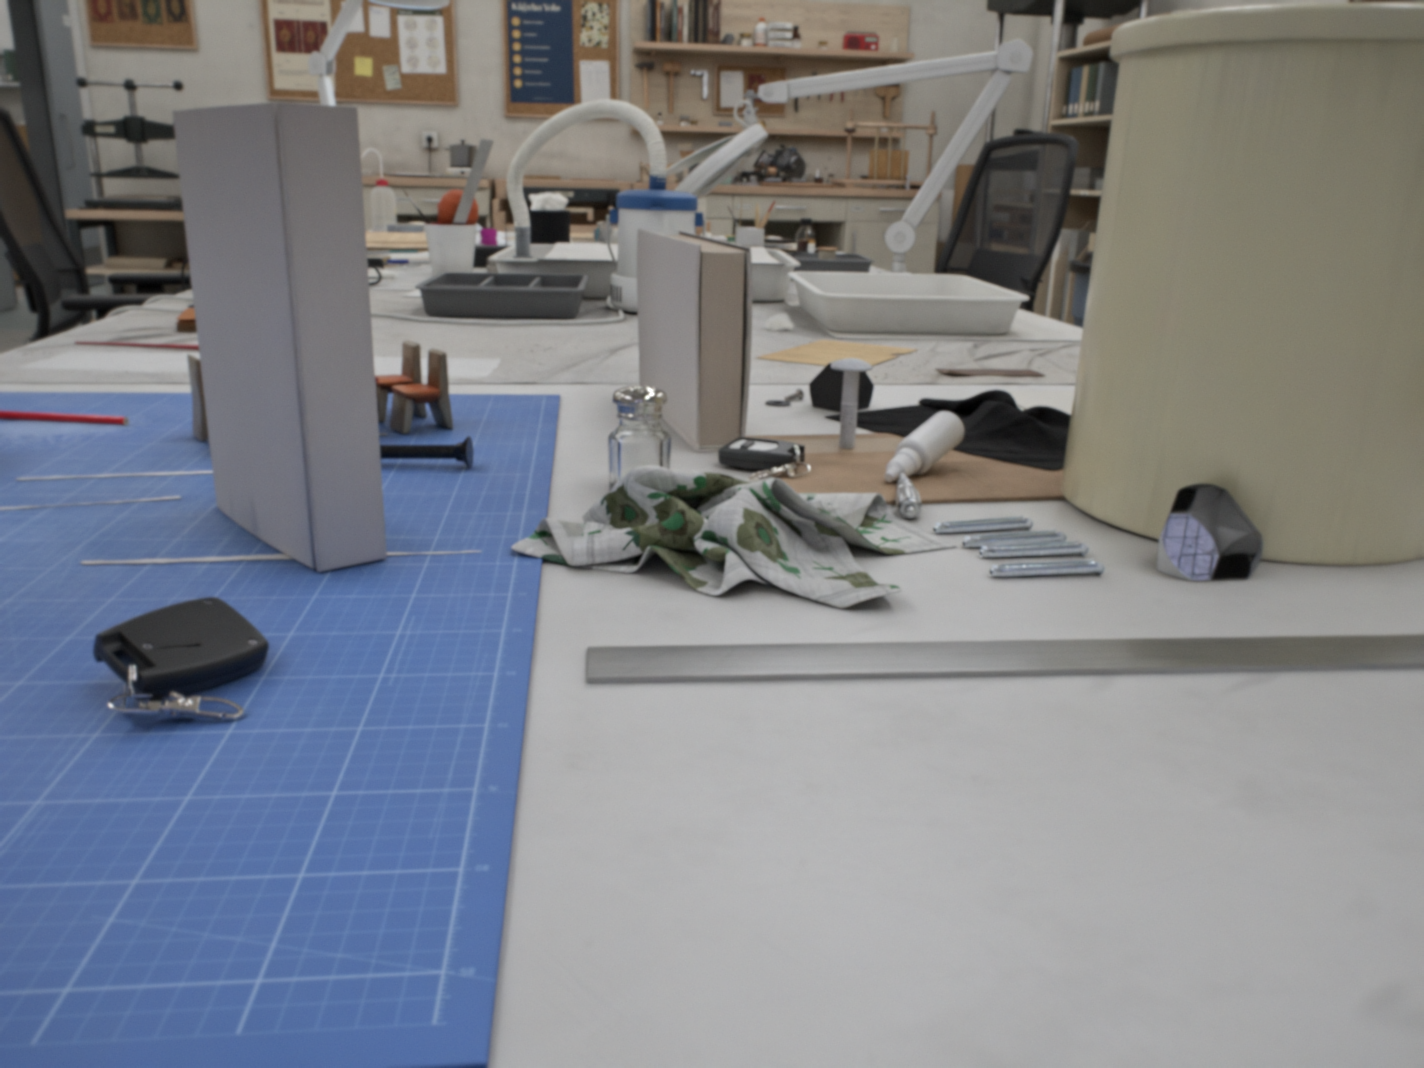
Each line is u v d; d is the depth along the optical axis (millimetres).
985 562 681
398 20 6253
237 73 6244
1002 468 890
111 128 5950
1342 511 679
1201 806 420
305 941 331
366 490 631
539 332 1575
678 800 415
